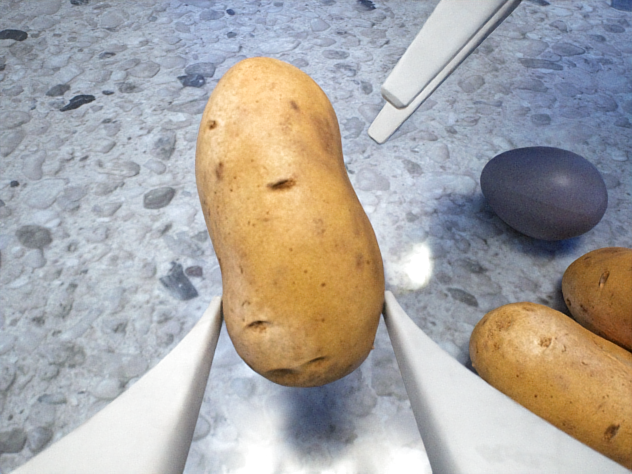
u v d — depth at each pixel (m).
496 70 0.417
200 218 0.331
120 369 0.270
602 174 0.344
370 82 0.412
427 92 0.186
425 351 0.127
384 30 0.457
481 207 0.330
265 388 0.262
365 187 0.344
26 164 0.366
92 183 0.353
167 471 0.094
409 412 0.252
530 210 0.278
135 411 0.104
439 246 0.312
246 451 0.244
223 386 0.263
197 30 0.466
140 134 0.382
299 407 0.256
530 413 0.102
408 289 0.295
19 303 0.297
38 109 0.404
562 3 0.475
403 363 0.133
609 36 0.441
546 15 0.464
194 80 0.420
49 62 0.442
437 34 0.120
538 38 0.442
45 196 0.347
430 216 0.327
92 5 0.498
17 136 0.385
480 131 0.373
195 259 0.312
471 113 0.386
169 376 0.117
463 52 0.184
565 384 0.205
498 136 0.370
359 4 0.485
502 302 0.288
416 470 0.236
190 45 0.451
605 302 0.228
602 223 0.319
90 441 0.095
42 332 0.285
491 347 0.228
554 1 0.478
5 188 0.353
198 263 0.310
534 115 0.382
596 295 0.234
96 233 0.326
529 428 0.097
